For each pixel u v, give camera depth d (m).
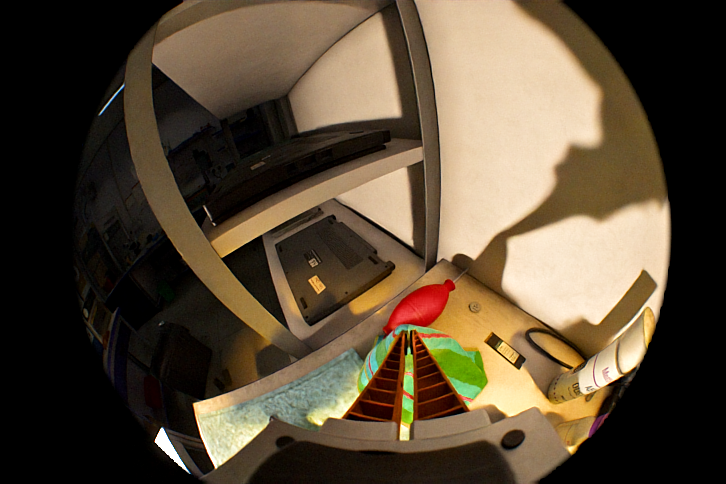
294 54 0.265
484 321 0.240
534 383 0.127
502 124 0.153
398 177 0.370
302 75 0.455
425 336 0.158
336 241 0.508
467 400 0.143
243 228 0.147
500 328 0.221
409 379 0.192
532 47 0.062
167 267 1.383
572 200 0.115
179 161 1.331
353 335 0.272
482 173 0.212
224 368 0.792
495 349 0.197
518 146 0.150
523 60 0.082
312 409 0.171
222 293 0.150
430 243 0.342
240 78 0.266
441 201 0.303
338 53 0.285
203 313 1.201
